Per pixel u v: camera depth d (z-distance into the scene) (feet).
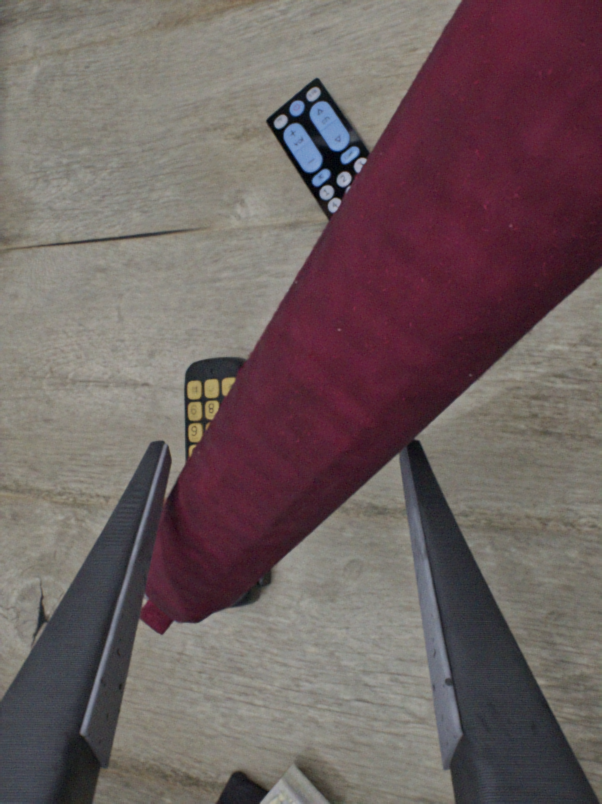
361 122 1.452
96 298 1.694
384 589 1.356
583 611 1.214
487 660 0.361
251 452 0.401
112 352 1.662
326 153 1.409
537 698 0.343
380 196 0.271
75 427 1.688
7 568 1.738
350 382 0.327
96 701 0.351
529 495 1.263
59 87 1.794
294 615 1.426
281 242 1.504
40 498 1.714
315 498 0.424
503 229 0.243
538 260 0.249
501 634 0.375
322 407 0.348
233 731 1.460
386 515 1.366
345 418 0.343
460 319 0.276
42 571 1.694
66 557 1.668
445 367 0.306
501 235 0.244
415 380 0.312
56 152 1.781
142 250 1.650
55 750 0.326
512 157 0.227
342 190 1.388
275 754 1.419
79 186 1.742
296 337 0.337
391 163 0.263
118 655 0.390
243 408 0.395
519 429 1.279
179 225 1.613
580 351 1.248
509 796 0.304
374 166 0.277
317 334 0.321
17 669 1.701
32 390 1.752
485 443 1.301
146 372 1.618
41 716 0.340
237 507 0.446
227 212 1.565
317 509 0.442
